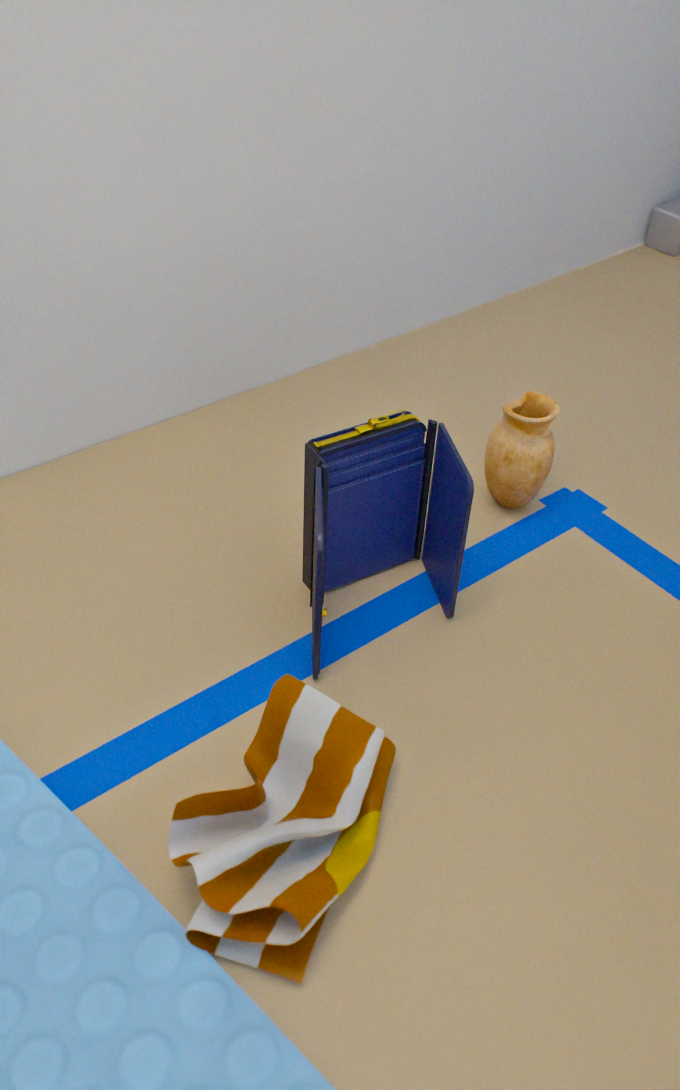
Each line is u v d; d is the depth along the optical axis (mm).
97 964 395
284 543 597
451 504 518
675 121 875
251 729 489
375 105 661
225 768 470
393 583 573
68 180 557
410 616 553
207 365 691
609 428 704
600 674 525
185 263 634
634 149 860
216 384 706
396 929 412
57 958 396
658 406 728
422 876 431
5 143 526
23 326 588
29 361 603
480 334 803
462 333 804
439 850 441
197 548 591
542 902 424
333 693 508
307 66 614
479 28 682
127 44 538
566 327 816
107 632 536
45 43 513
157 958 397
